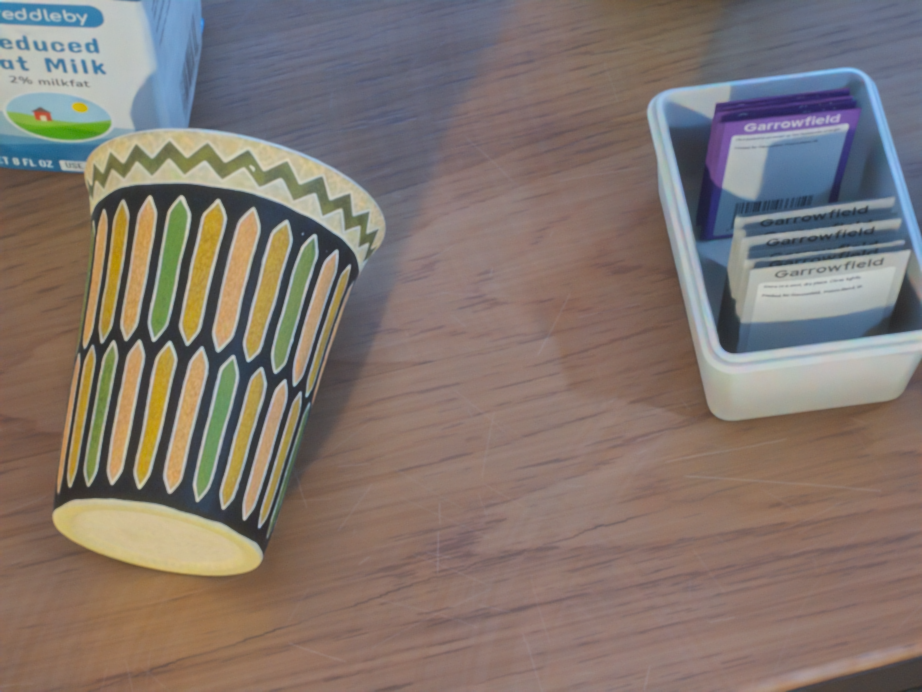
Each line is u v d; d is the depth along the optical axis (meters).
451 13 0.781
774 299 0.659
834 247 0.653
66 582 0.676
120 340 0.640
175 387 0.631
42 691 0.659
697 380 0.707
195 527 0.636
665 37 0.774
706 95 0.708
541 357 0.712
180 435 0.628
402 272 0.729
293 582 0.675
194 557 0.664
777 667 0.659
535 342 0.715
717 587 0.672
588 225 0.736
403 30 0.778
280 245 0.649
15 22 0.681
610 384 0.707
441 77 0.767
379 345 0.715
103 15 0.676
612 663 0.660
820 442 0.695
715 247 0.728
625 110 0.759
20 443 0.700
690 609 0.668
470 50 0.773
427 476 0.692
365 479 0.692
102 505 0.626
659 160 0.697
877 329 0.684
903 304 0.688
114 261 0.653
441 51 0.773
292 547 0.681
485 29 0.777
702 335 0.665
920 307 0.673
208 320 0.638
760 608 0.668
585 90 0.764
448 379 0.709
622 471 0.692
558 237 0.734
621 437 0.697
